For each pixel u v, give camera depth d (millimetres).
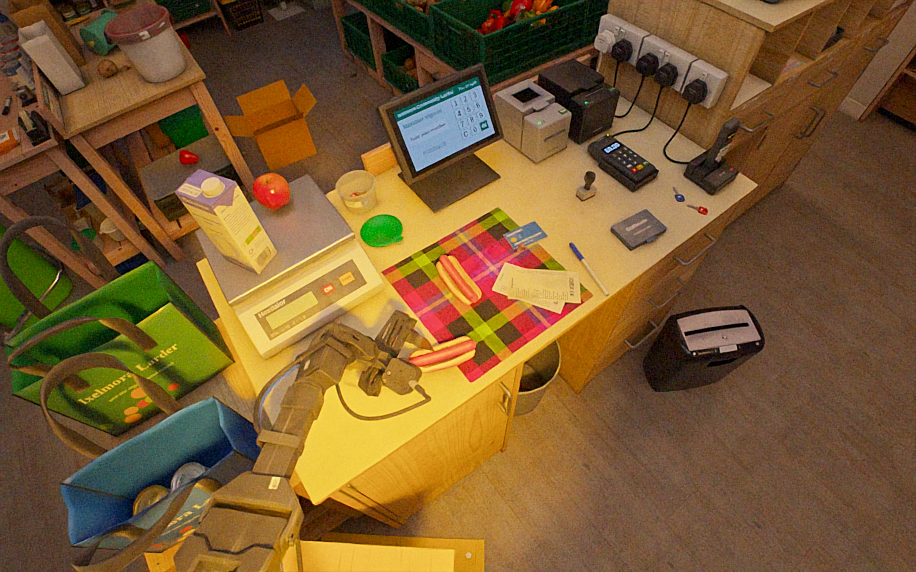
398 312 763
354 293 911
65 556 1424
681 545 1392
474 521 1468
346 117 2699
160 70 1558
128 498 857
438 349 853
